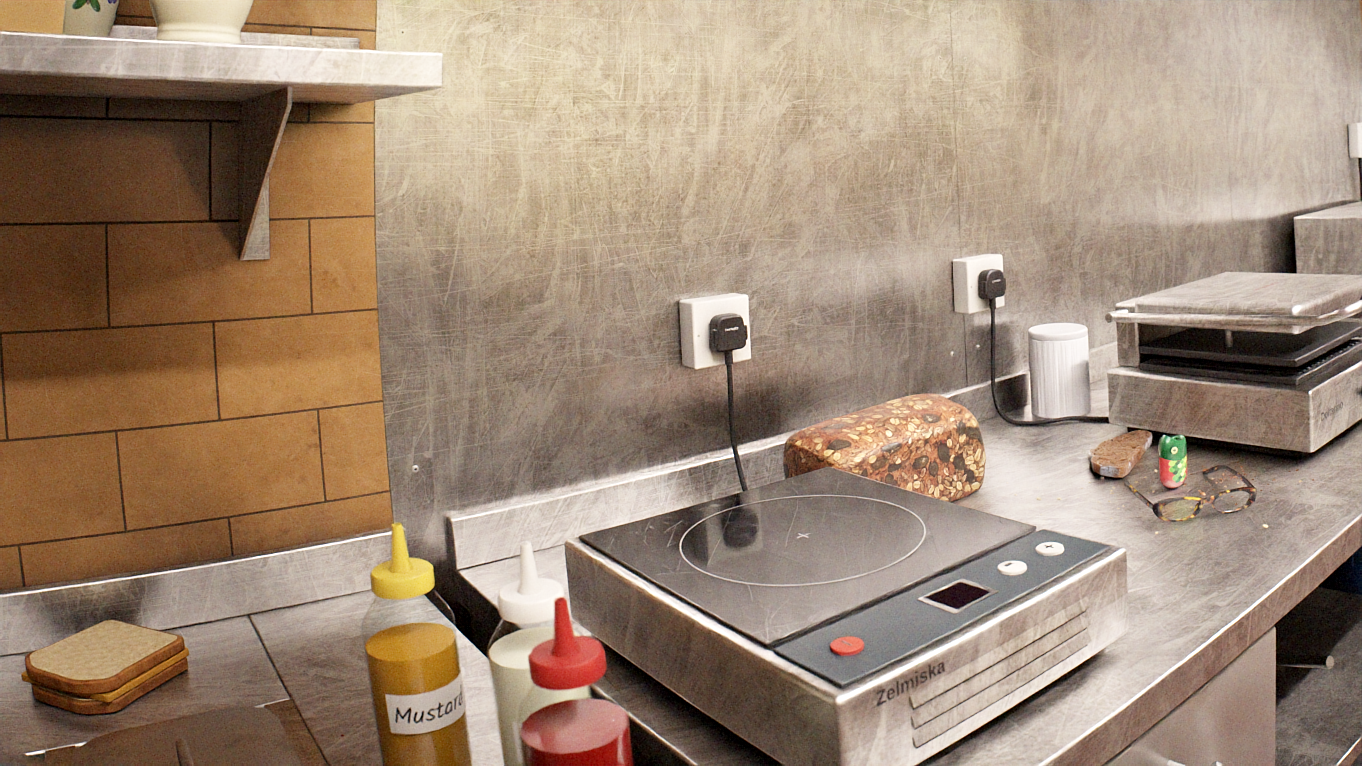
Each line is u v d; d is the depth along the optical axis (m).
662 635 0.731
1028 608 0.727
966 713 0.661
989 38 1.748
